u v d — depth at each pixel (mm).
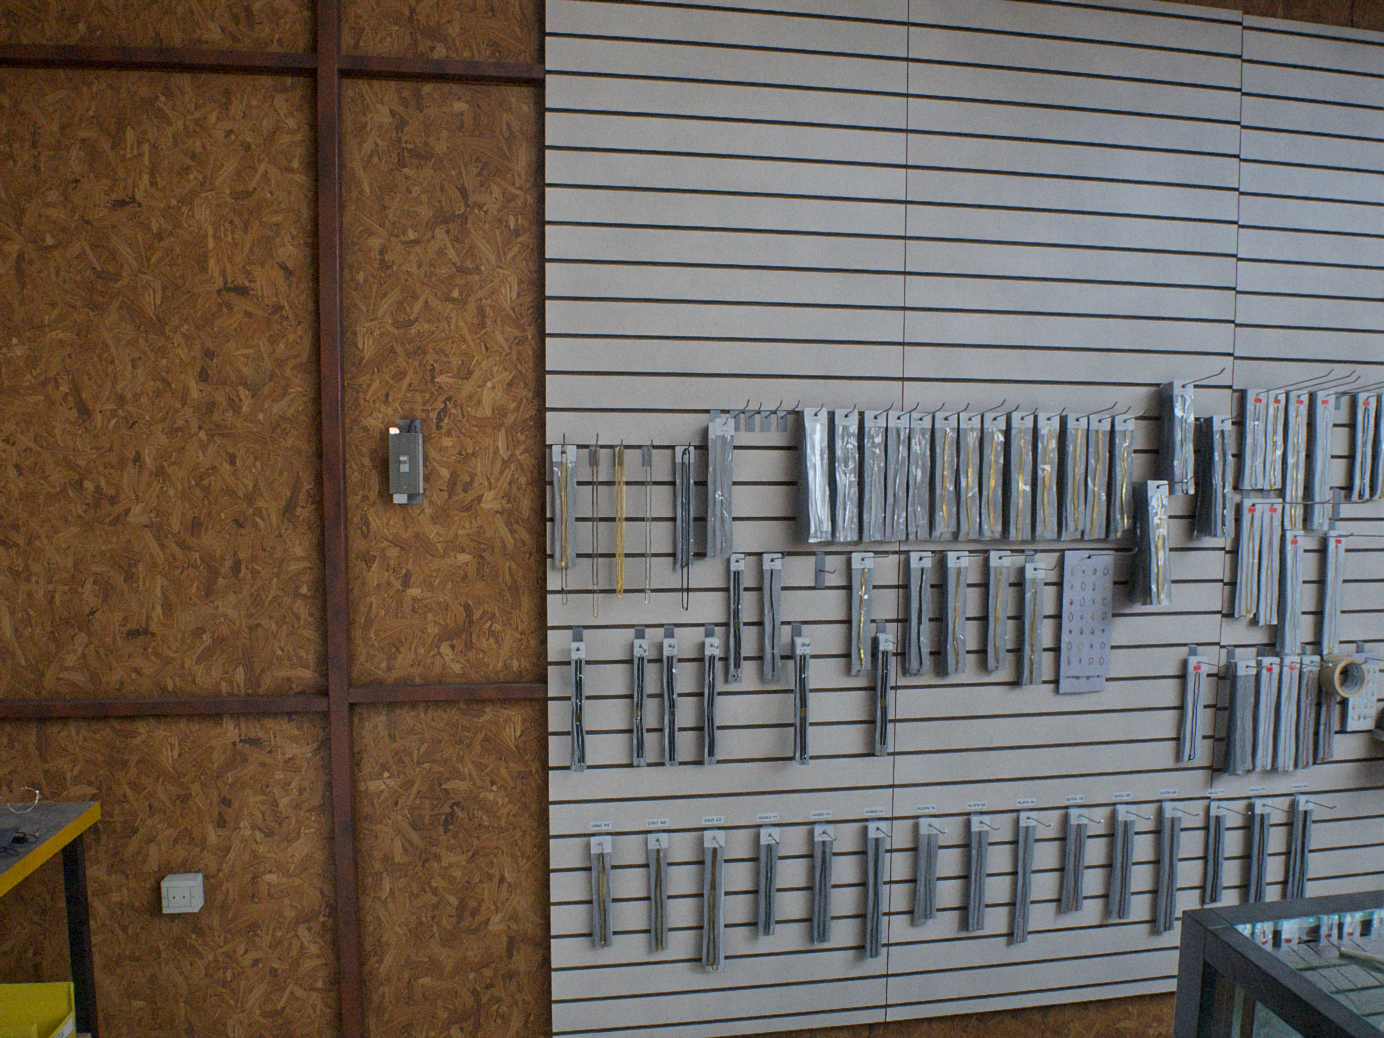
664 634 2011
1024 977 2206
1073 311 2091
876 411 2004
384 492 1945
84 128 1805
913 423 2030
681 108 1932
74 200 1813
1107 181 2092
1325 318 2187
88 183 1814
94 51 1764
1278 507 2179
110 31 1797
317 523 1930
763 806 2076
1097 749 2186
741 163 1958
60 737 1888
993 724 2141
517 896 2052
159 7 1807
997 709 2140
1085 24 2044
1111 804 2216
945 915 2162
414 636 1976
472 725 2009
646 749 2027
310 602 1940
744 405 2000
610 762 2018
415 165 1902
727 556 1905
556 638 1980
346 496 1930
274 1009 1994
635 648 1982
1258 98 2118
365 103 1879
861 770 2103
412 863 2013
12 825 1664
